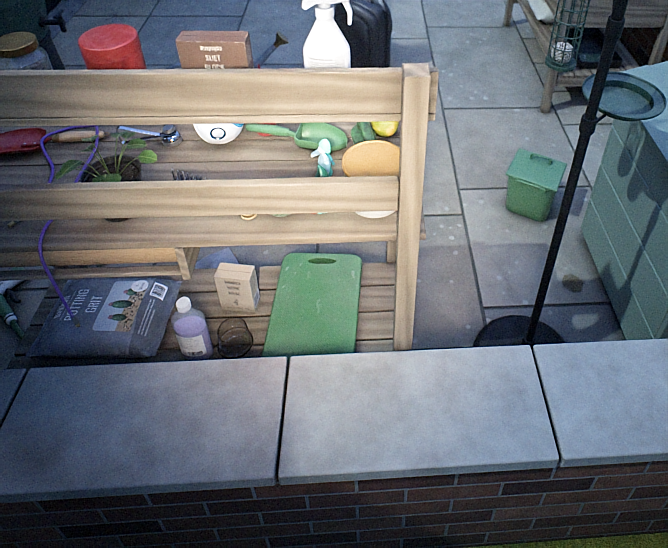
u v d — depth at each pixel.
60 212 1.093
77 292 1.610
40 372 1.333
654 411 1.313
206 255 2.196
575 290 2.124
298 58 3.382
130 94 0.993
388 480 1.280
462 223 2.378
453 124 2.922
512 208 2.422
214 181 1.093
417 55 3.462
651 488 1.413
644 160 1.796
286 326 1.617
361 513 1.373
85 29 3.565
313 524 1.391
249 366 1.364
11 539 1.316
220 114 1.031
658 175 1.712
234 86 0.999
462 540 1.523
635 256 1.863
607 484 1.379
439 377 1.359
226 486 1.183
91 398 1.290
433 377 1.358
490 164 2.684
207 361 1.370
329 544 1.472
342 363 1.378
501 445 1.241
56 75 0.961
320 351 1.559
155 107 1.012
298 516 1.357
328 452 1.217
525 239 2.320
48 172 1.367
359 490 1.299
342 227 1.261
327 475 1.187
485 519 1.451
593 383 1.361
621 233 1.963
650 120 1.724
